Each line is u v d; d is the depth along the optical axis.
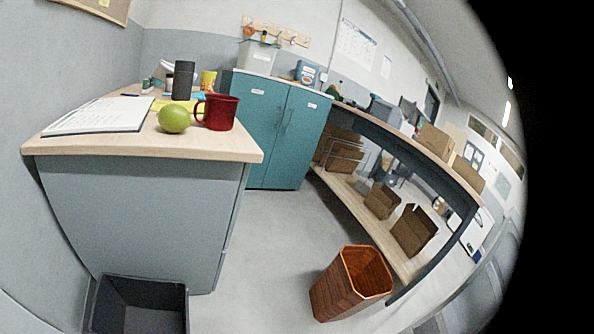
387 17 1.042
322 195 1.744
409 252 0.834
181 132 0.393
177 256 0.550
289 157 1.443
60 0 0.158
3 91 0.135
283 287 0.878
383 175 2.230
